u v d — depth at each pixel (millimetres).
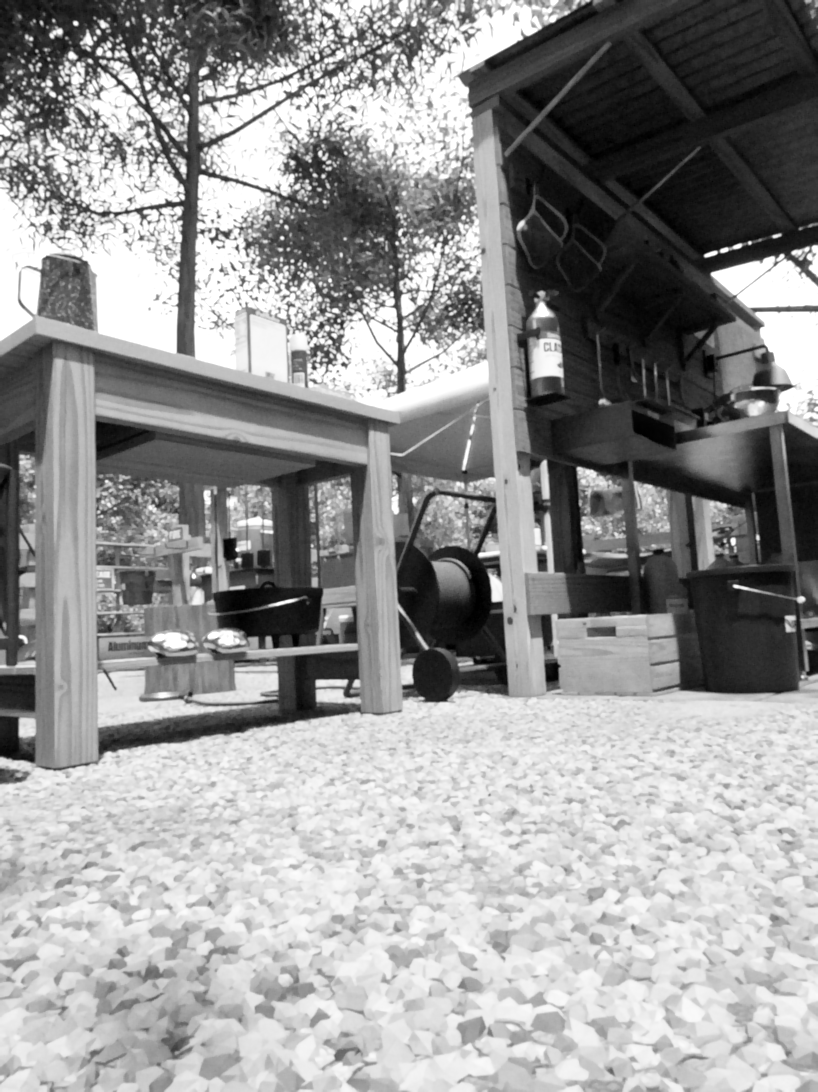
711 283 4244
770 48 2647
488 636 2918
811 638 4410
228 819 1029
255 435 1989
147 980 555
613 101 2935
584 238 2963
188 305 11231
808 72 2732
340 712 2360
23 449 1937
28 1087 420
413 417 5821
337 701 2770
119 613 7349
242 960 568
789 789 1019
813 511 3961
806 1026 438
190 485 10862
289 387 2067
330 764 1410
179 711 2683
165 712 2681
